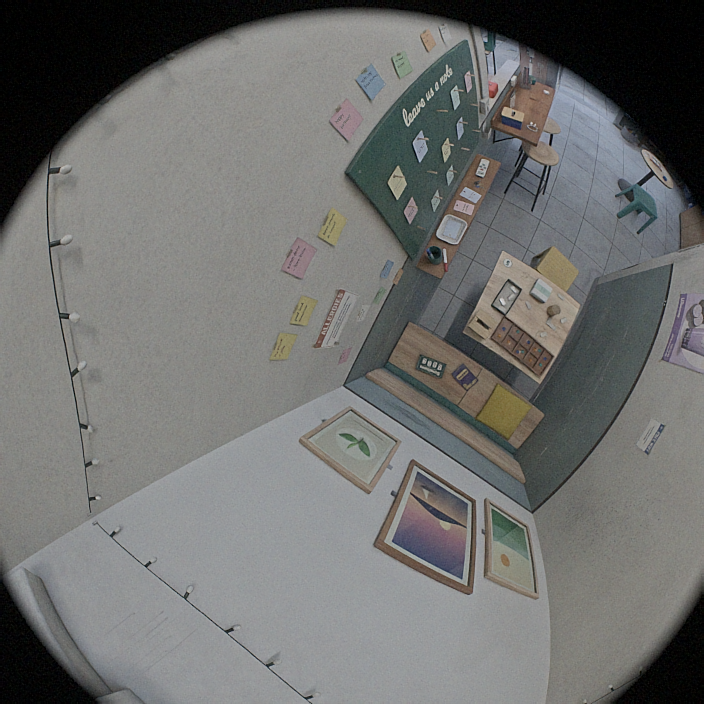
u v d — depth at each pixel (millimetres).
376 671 222
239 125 109
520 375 1714
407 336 1634
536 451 1235
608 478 522
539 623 340
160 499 339
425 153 385
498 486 1016
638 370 506
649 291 399
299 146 199
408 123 253
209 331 333
